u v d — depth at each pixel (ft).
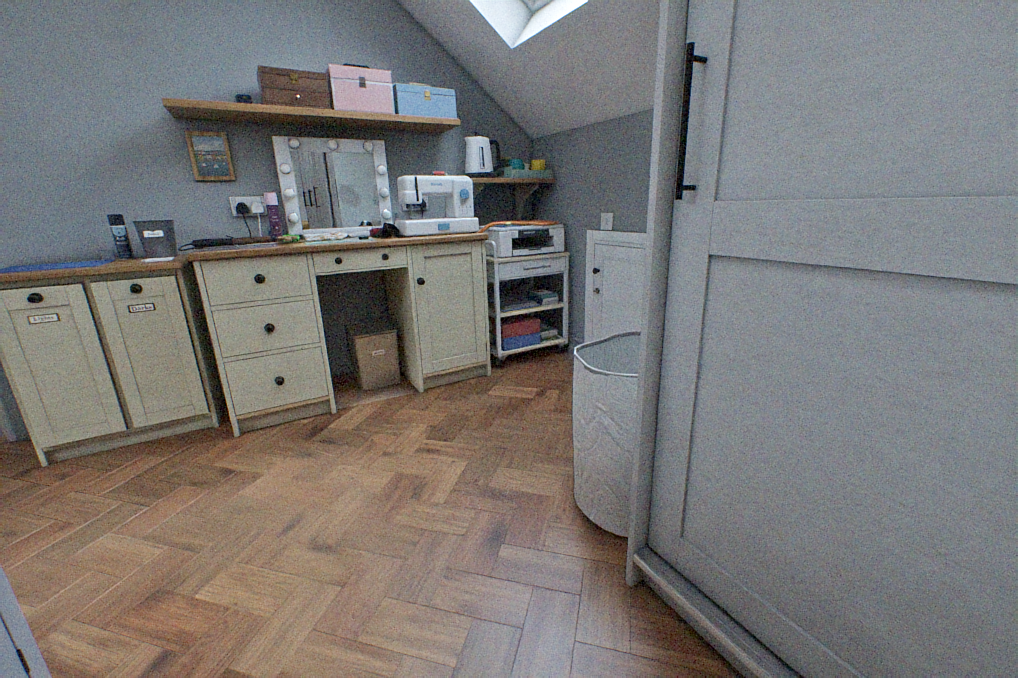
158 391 5.667
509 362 8.321
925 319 1.740
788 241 2.119
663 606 3.260
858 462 2.034
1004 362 1.569
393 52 7.141
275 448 5.562
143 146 5.888
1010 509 1.618
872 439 1.969
